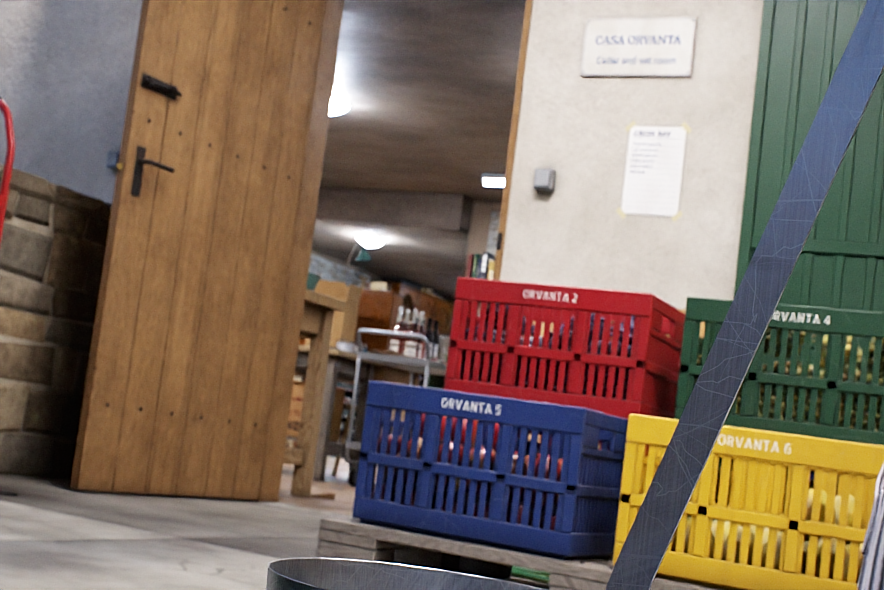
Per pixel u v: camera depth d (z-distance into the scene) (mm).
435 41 6890
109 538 3049
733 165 4381
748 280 433
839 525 2269
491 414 2584
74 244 4781
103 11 5732
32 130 5819
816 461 2298
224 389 4807
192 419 4668
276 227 5013
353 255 13623
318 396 5876
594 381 2917
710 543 2410
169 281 4530
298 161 5107
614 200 4551
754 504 2649
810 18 4266
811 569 2280
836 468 2281
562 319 3292
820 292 4128
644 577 434
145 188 4408
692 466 432
